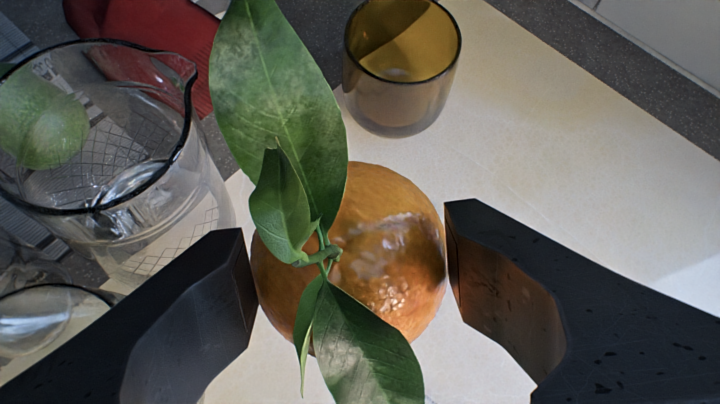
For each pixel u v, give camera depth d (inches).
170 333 4.47
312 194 5.10
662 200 15.89
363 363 5.19
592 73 17.75
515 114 16.94
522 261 4.47
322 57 17.62
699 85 17.70
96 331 4.27
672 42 17.38
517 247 4.69
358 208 5.68
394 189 5.94
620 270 14.96
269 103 4.63
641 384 3.09
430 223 5.97
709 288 14.84
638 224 15.55
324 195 5.10
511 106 17.06
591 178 16.10
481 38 18.13
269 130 4.73
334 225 5.64
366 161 16.06
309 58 4.64
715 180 16.23
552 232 15.35
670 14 16.81
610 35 18.43
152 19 17.51
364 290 5.49
